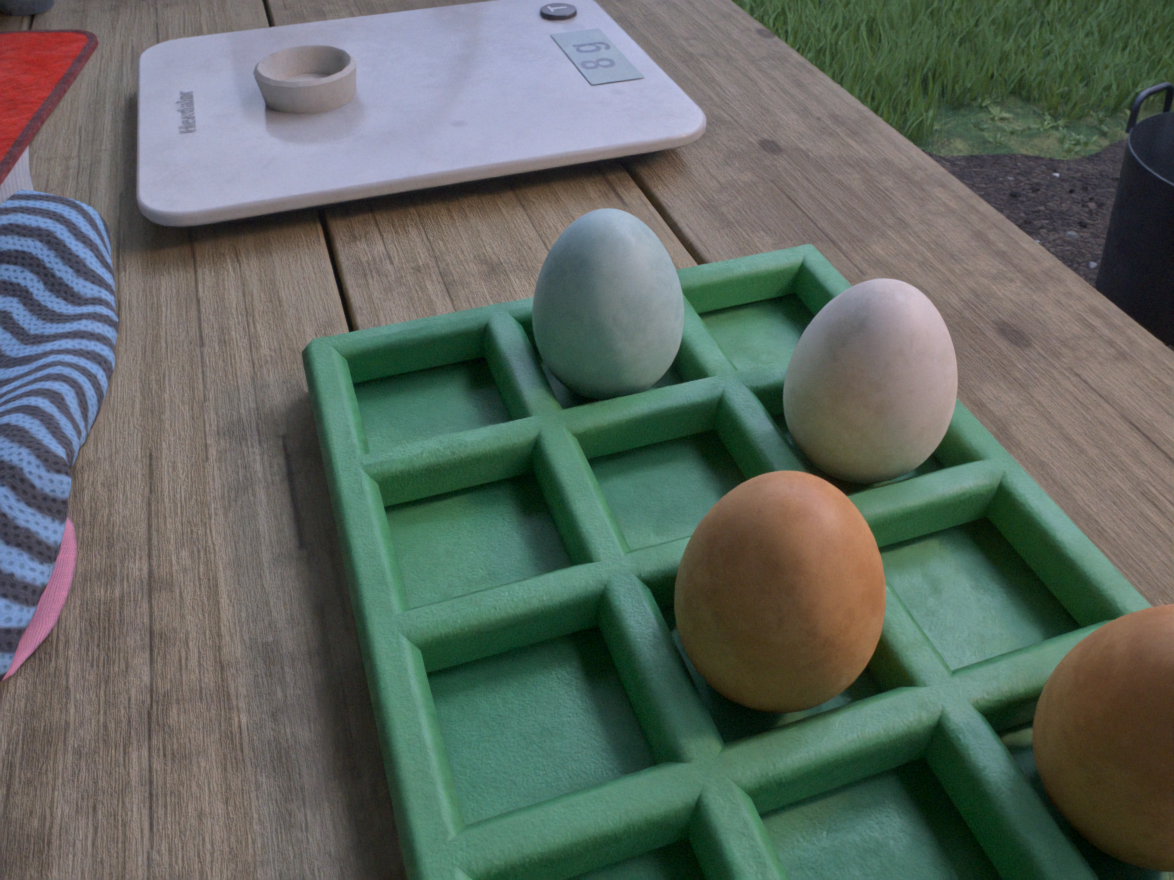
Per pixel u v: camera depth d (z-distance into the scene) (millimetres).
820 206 376
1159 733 157
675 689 196
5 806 198
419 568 240
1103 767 165
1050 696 180
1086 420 285
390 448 248
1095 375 301
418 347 285
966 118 2384
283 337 315
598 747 204
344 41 451
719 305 312
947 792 192
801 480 183
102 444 278
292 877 188
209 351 309
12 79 456
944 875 185
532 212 372
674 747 189
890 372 225
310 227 364
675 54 485
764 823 192
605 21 469
